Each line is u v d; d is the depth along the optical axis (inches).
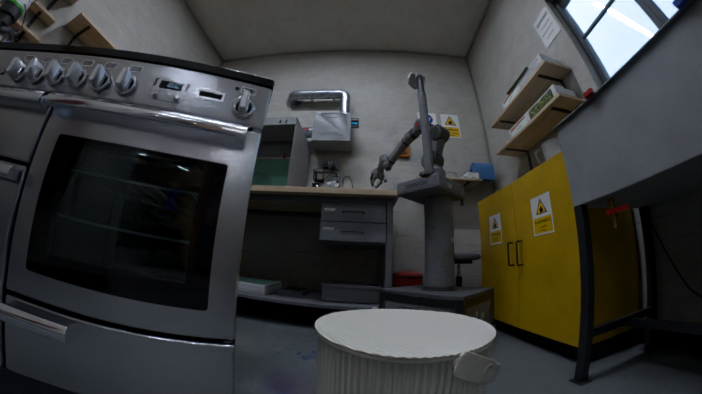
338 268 79.96
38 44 10.48
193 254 15.74
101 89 14.08
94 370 9.53
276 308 71.84
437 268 46.66
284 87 104.72
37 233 9.72
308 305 53.72
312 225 84.94
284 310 70.34
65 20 29.63
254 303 74.88
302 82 104.80
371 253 80.74
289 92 103.53
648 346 16.05
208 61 102.31
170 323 13.63
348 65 106.22
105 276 12.16
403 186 52.22
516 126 56.87
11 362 5.52
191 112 17.92
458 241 79.65
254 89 21.00
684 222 15.35
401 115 95.95
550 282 31.97
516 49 62.26
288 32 98.77
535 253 37.38
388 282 54.19
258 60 112.29
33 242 9.38
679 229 16.17
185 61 18.31
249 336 41.90
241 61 113.42
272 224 85.96
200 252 16.02
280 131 80.28
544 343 31.99
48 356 7.71
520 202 43.77
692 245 13.52
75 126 12.71
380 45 104.84
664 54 8.97
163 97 16.96
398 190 53.20
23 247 8.74
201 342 14.36
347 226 58.80
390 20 90.27
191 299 14.84
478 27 85.77
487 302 42.61
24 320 6.77
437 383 8.72
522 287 39.93
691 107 7.52
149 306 13.25
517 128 56.44
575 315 24.57
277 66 109.53
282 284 79.37
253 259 82.53
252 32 97.52
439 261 46.90
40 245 9.70
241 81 20.65
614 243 25.54
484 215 60.27
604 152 19.40
